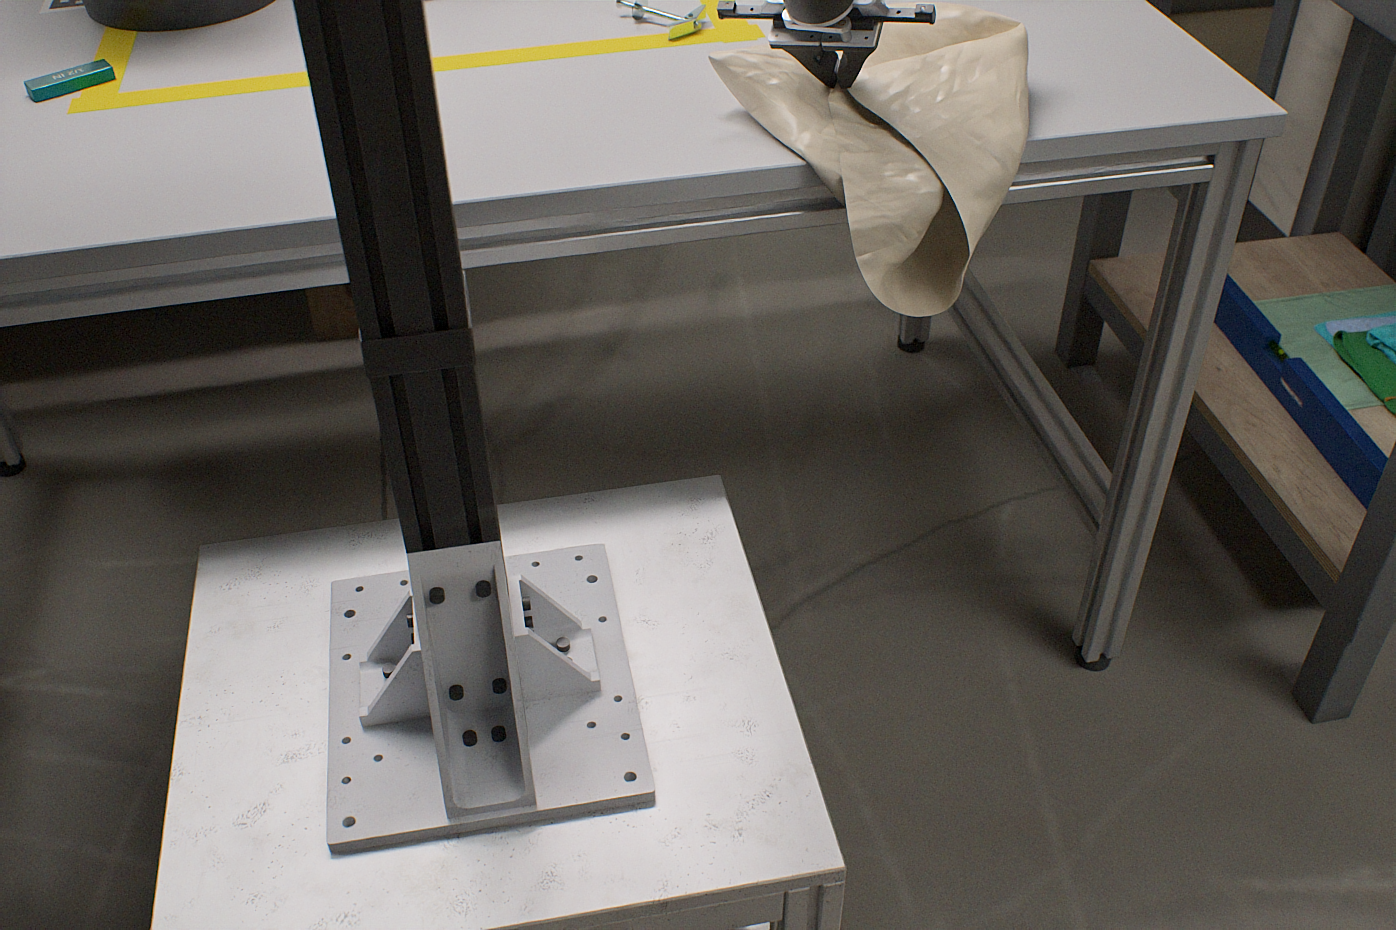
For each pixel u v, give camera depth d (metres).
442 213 0.700
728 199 1.085
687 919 0.865
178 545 1.795
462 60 1.236
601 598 1.035
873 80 1.105
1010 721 1.541
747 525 1.807
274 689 0.981
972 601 1.690
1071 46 1.240
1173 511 1.814
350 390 2.060
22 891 1.384
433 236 0.718
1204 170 1.162
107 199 1.043
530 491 1.869
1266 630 1.641
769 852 0.868
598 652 0.992
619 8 1.309
